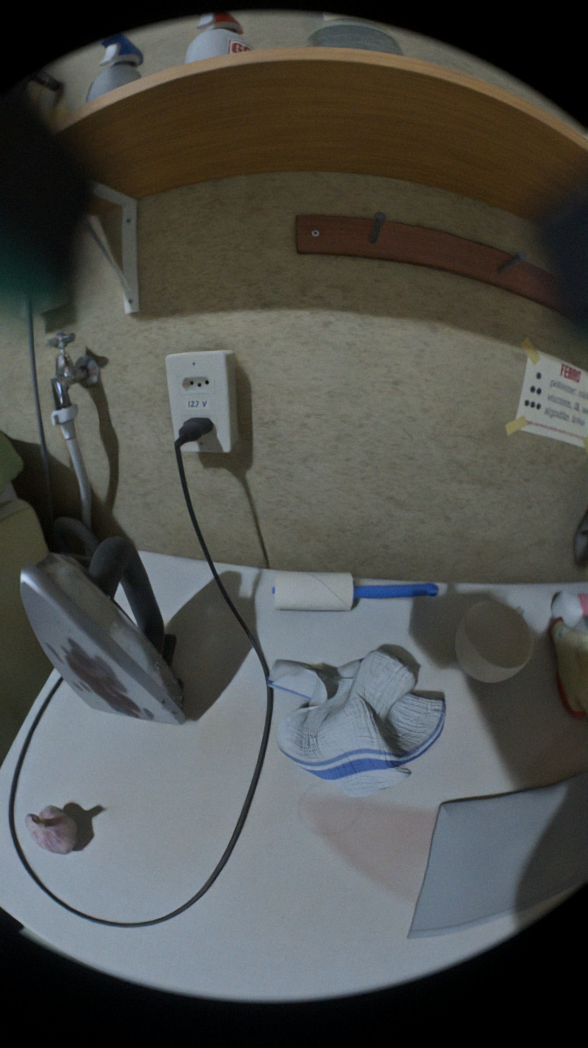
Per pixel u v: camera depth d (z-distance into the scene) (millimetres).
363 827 172
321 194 214
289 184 212
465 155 97
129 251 268
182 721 255
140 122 84
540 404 281
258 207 233
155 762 231
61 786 181
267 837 171
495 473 351
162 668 245
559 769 148
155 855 142
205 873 133
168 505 478
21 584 142
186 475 441
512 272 198
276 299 295
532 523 376
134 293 299
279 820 186
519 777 167
